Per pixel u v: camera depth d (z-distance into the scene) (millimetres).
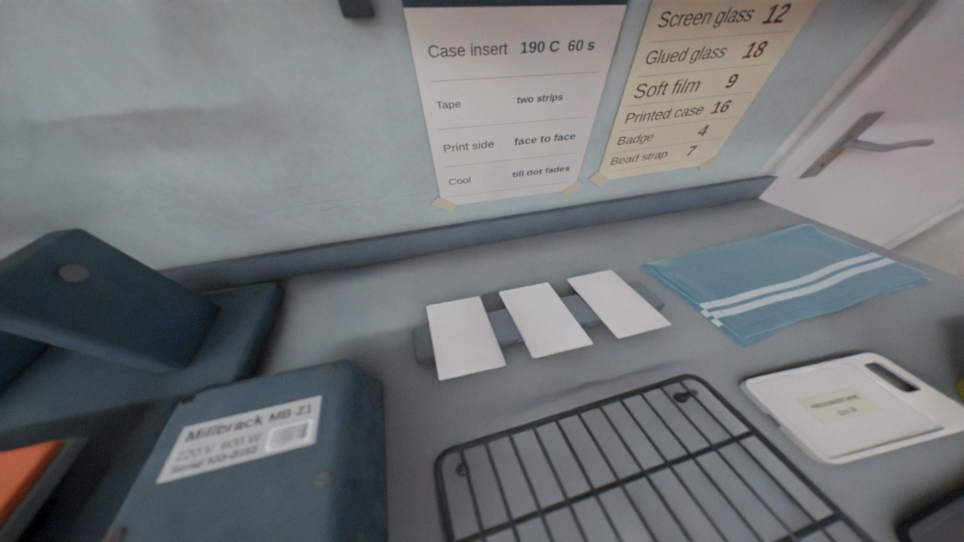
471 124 324
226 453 171
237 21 218
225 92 251
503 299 352
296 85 259
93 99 234
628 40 294
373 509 184
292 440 175
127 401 262
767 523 196
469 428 253
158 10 205
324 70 255
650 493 212
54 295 206
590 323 326
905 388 264
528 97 315
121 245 342
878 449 220
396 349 323
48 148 253
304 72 253
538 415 259
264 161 304
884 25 349
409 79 276
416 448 243
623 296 347
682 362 294
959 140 604
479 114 317
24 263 197
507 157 370
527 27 264
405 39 251
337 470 163
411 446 244
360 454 189
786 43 336
